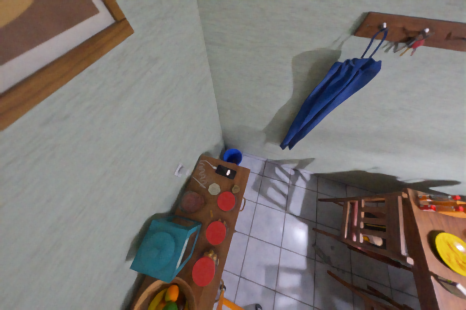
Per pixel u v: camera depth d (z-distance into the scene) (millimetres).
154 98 438
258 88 773
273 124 1034
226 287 1244
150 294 601
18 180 219
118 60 309
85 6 231
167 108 511
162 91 463
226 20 527
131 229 506
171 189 716
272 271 1297
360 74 497
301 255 1355
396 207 770
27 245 250
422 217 854
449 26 372
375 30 421
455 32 378
